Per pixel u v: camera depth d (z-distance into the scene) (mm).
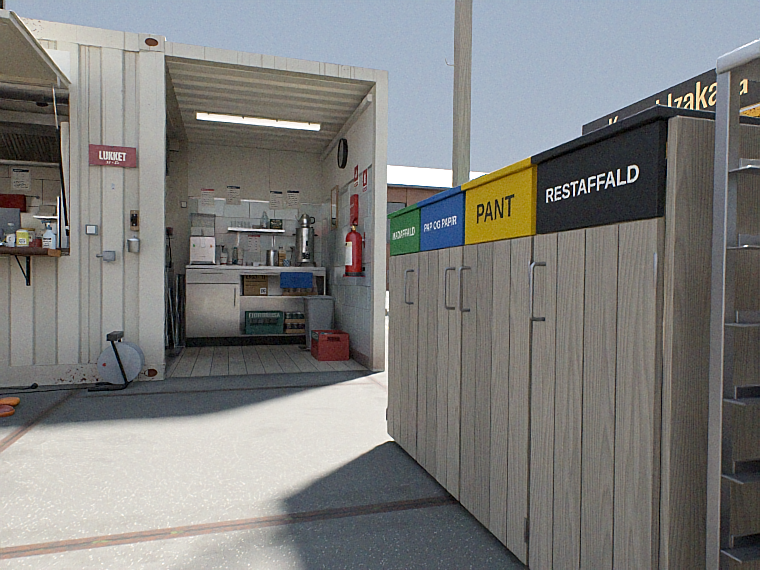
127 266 3727
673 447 903
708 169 912
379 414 2881
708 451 844
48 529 1530
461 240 1659
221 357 4927
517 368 1333
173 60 3843
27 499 1735
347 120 5019
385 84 4221
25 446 2278
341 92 4453
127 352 3477
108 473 1970
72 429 2538
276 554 1400
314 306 5328
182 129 5602
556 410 1175
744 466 833
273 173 6405
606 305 1023
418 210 2032
